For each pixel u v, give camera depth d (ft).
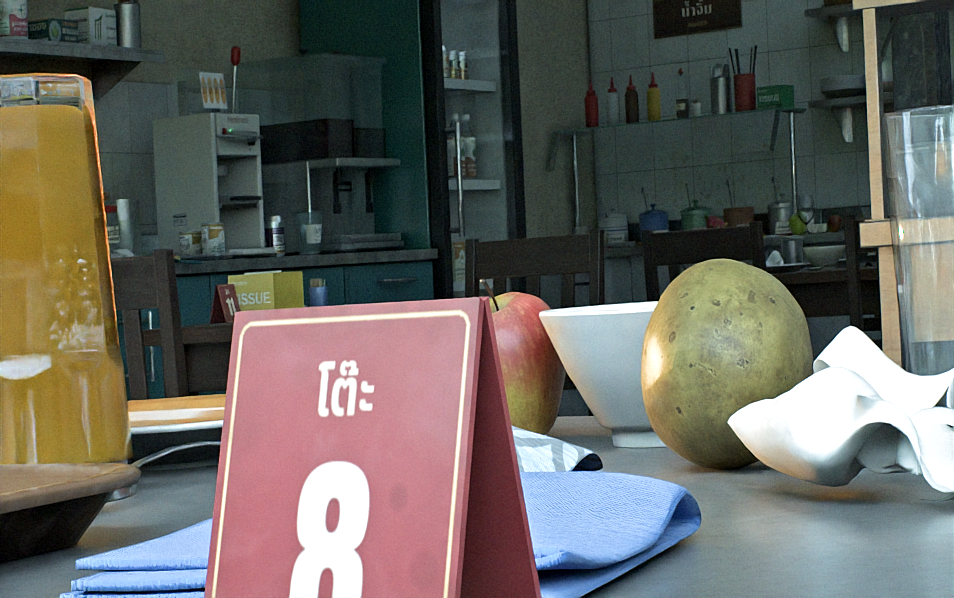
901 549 1.981
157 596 1.837
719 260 2.808
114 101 22.751
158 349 20.139
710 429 2.708
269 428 1.403
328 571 1.353
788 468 2.401
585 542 1.938
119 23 22.085
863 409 2.279
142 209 23.091
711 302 2.721
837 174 30.167
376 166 24.077
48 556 2.363
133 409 3.584
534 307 3.422
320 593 1.352
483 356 1.361
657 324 2.778
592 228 32.191
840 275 20.281
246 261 21.267
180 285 20.455
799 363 2.729
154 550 1.961
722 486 2.604
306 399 1.393
